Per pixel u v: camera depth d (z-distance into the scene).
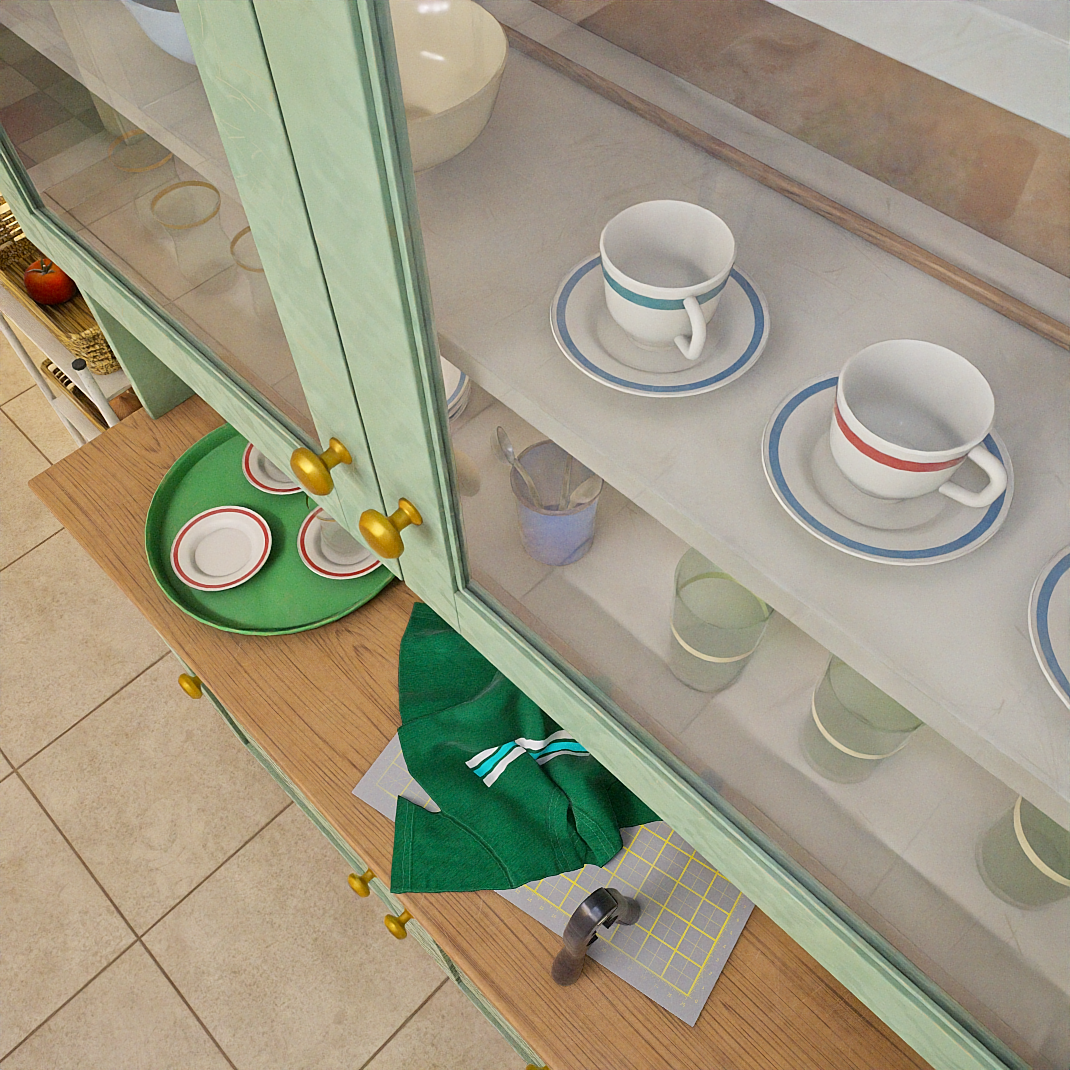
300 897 1.687
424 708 0.939
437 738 0.900
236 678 0.971
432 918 0.843
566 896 0.848
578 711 0.595
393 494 0.592
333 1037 1.567
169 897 1.691
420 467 0.528
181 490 1.096
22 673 1.932
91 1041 1.571
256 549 1.037
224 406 0.768
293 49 0.350
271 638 0.995
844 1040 0.786
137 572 1.041
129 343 1.062
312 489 0.599
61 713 1.883
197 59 0.413
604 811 0.860
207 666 0.979
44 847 1.743
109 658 1.946
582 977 0.815
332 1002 1.595
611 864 0.862
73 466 1.121
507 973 0.817
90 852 1.737
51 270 1.430
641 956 0.820
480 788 0.895
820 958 0.555
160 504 1.073
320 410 0.593
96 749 1.843
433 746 0.901
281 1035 1.570
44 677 1.926
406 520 0.579
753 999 0.803
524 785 0.888
